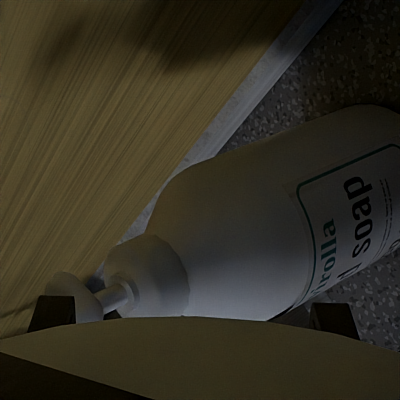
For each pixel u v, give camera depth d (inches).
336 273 13.74
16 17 10.20
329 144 13.85
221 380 2.14
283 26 15.41
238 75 16.34
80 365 2.25
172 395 2.07
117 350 2.31
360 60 15.42
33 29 10.66
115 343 2.35
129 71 13.37
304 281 13.16
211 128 18.04
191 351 2.28
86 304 11.32
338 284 17.88
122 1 11.30
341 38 15.56
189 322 2.50
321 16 15.31
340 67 15.82
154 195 20.39
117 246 12.46
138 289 12.23
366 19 15.01
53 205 16.92
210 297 12.65
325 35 15.81
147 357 2.26
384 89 15.26
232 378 2.15
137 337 2.39
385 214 14.01
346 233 13.37
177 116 16.43
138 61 13.24
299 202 12.75
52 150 14.42
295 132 14.23
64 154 14.88
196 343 2.33
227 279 12.49
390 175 14.06
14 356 2.21
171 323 2.49
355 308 17.76
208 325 2.47
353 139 14.14
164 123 16.37
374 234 13.97
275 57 16.04
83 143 14.93
